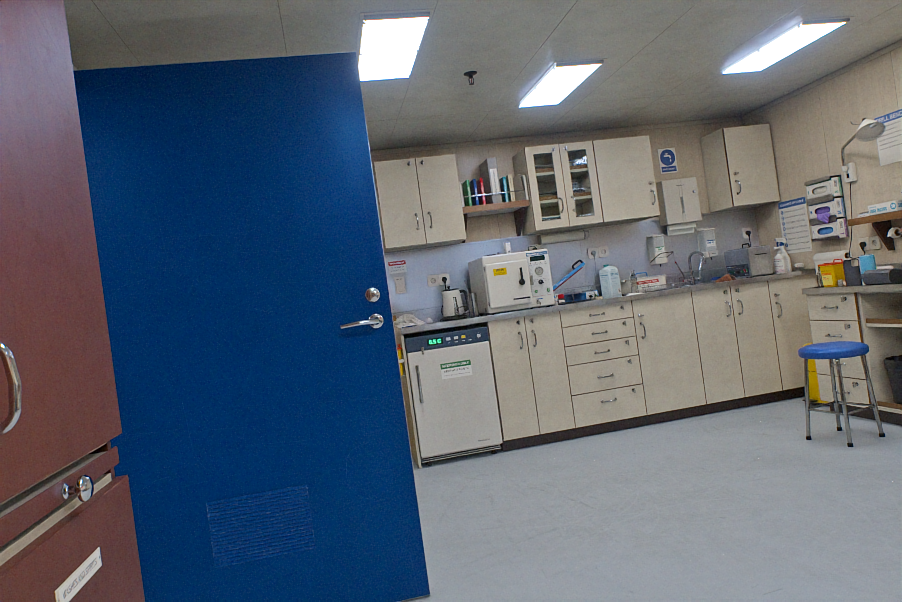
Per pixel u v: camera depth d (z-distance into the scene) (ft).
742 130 16.417
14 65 2.839
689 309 15.057
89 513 2.985
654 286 15.107
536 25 9.527
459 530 9.944
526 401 14.305
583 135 16.777
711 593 7.034
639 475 11.408
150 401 7.344
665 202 16.676
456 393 13.960
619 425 14.883
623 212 15.786
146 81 7.430
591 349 14.606
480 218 16.232
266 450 7.553
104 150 7.330
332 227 7.758
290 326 7.640
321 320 7.705
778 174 16.525
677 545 8.354
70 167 3.336
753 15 10.316
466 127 14.823
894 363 12.099
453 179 15.060
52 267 2.948
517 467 12.972
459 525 10.160
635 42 10.805
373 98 11.847
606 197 15.718
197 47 8.702
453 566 8.654
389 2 8.164
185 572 7.360
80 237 3.342
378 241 7.851
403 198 14.841
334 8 8.122
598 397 14.604
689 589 7.185
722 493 9.983
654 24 10.122
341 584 7.663
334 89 7.807
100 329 3.449
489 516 10.379
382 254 7.856
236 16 7.979
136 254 7.360
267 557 7.523
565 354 14.515
